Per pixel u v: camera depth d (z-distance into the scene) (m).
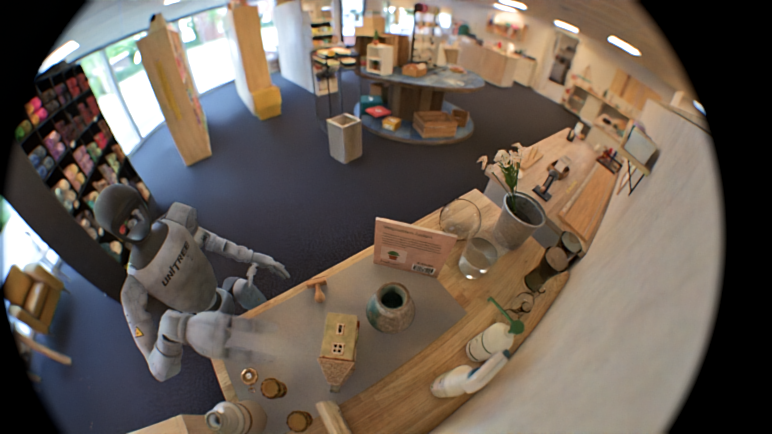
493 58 4.365
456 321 0.646
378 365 0.577
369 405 0.513
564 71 6.534
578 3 1.224
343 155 2.434
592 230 0.793
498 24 4.905
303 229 1.964
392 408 0.507
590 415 0.128
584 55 3.442
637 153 0.459
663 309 0.125
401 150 2.692
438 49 2.654
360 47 2.619
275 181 2.363
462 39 4.701
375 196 2.201
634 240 0.325
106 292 1.188
